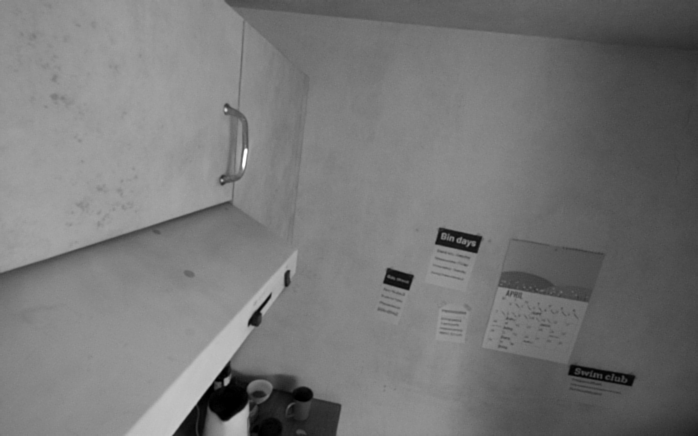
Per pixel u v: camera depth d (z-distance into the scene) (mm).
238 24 565
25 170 269
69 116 298
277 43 1059
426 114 1039
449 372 1215
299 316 1256
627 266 1048
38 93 269
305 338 1272
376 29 1009
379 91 1045
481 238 1094
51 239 300
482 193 1065
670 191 986
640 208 1007
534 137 1008
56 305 275
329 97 1071
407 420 1284
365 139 1083
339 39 1030
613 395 1142
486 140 1030
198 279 407
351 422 1324
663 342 1082
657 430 1147
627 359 1110
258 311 469
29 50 258
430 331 1191
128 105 361
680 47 899
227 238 532
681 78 924
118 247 374
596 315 1094
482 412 1230
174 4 405
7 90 248
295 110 973
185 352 308
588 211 1030
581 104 971
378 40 1014
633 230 1023
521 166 1031
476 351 1182
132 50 354
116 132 351
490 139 1028
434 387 1237
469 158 1048
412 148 1067
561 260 1069
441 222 1104
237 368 1349
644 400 1132
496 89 996
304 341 1276
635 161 983
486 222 1082
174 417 285
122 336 286
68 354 249
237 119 625
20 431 198
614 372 1125
